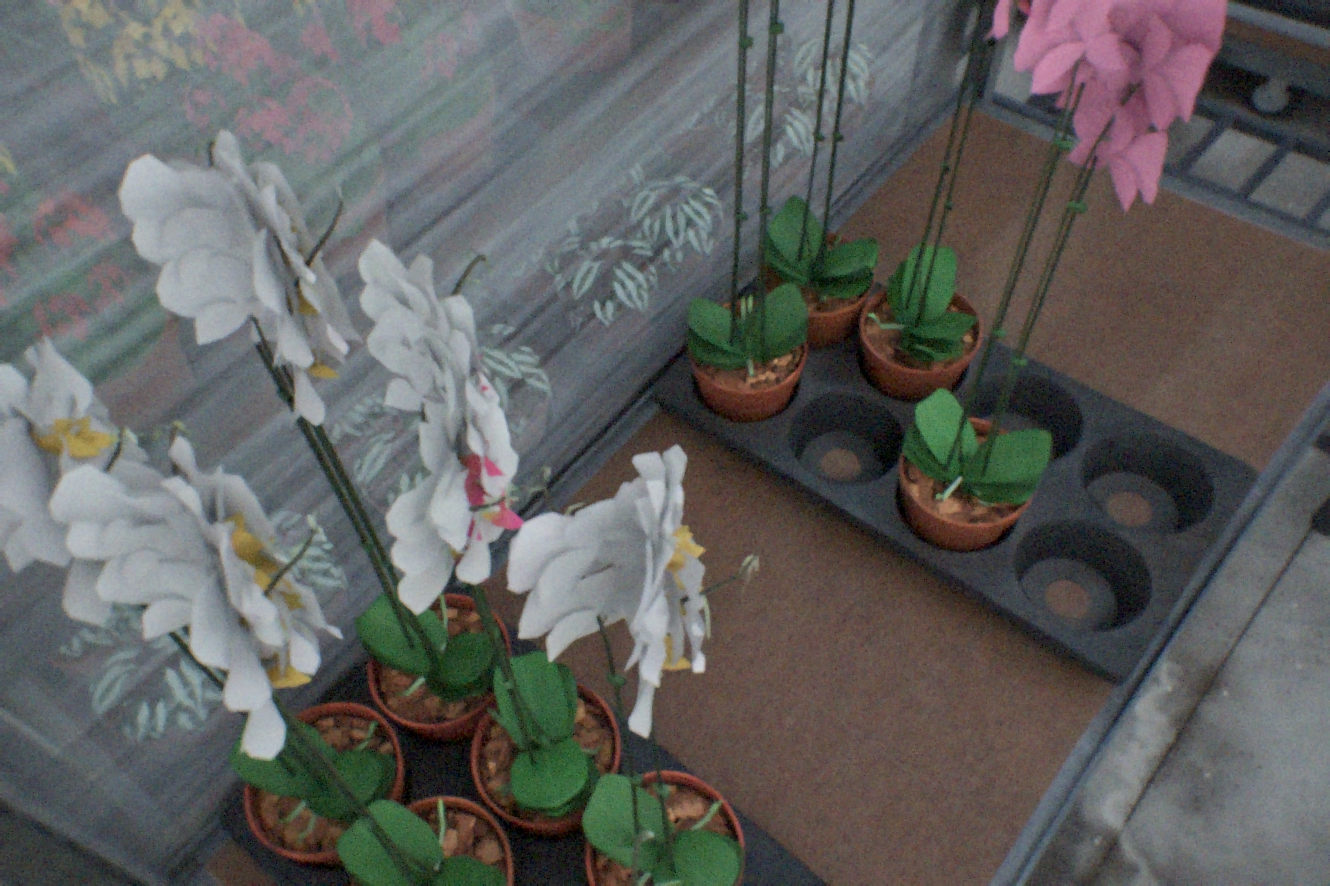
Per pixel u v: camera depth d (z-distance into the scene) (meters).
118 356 0.777
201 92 0.826
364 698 1.024
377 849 0.864
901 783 1.013
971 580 1.061
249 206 0.548
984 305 1.313
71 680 1.159
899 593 1.114
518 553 0.492
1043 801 1.000
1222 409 1.217
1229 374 1.242
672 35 1.056
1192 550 1.069
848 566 1.133
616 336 1.334
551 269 1.358
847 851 0.983
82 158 0.991
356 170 0.897
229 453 0.880
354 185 0.873
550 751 0.921
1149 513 1.152
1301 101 2.946
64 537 0.532
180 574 0.497
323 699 1.189
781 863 0.929
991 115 1.487
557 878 0.931
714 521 1.169
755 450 1.153
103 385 0.781
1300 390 1.226
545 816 0.918
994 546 1.081
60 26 0.982
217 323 0.624
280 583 0.508
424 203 0.948
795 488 1.138
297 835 0.921
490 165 0.991
